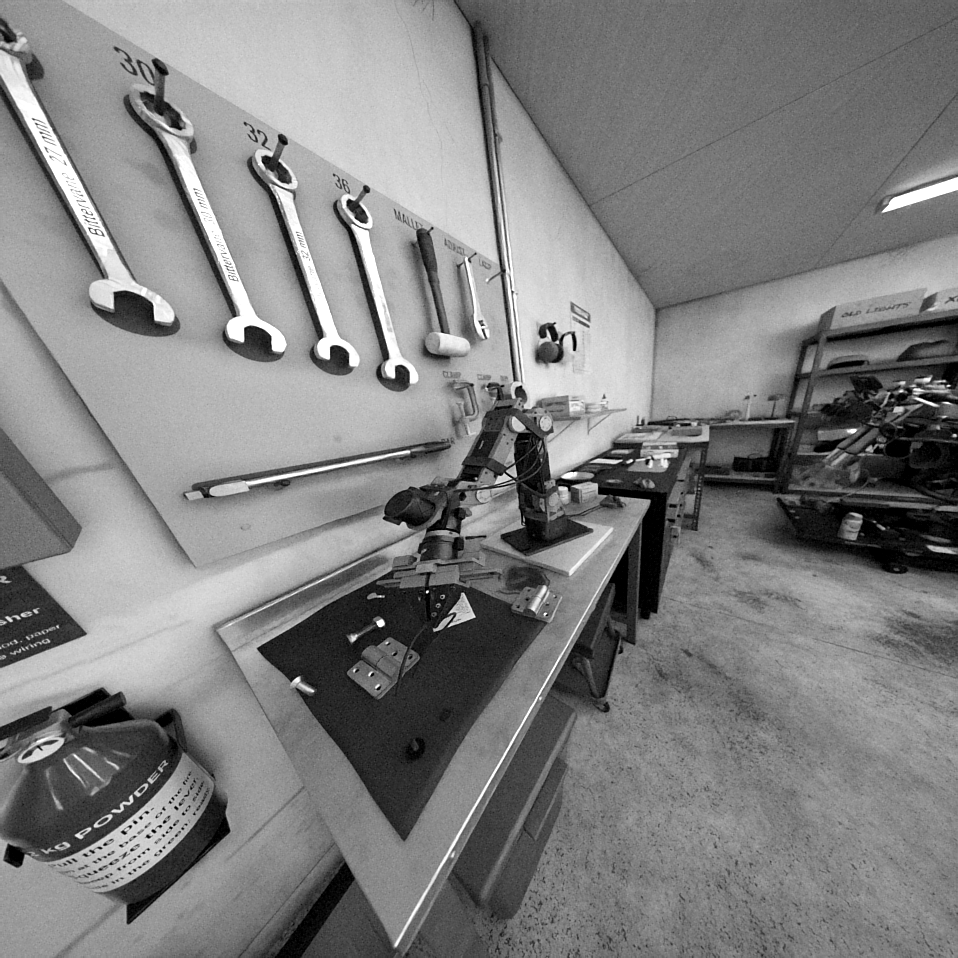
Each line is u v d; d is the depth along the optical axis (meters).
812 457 2.438
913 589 1.324
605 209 1.437
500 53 0.774
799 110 1.011
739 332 2.814
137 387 0.338
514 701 0.326
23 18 0.264
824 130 1.100
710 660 1.063
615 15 0.719
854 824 0.640
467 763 0.272
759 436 3.030
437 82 0.656
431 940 0.243
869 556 1.600
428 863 0.213
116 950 0.393
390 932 0.186
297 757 0.290
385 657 0.379
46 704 0.329
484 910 0.572
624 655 1.117
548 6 0.692
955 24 0.801
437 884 0.209
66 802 0.279
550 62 0.805
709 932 0.527
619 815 0.686
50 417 0.313
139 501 0.369
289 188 0.415
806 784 0.711
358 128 0.532
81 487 0.333
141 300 0.334
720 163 1.213
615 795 0.722
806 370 2.656
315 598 0.532
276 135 0.415
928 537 1.433
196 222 0.362
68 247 0.293
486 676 0.357
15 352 0.293
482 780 0.258
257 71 0.416
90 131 0.296
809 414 2.348
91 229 0.289
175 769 0.352
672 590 1.466
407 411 0.644
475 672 0.364
